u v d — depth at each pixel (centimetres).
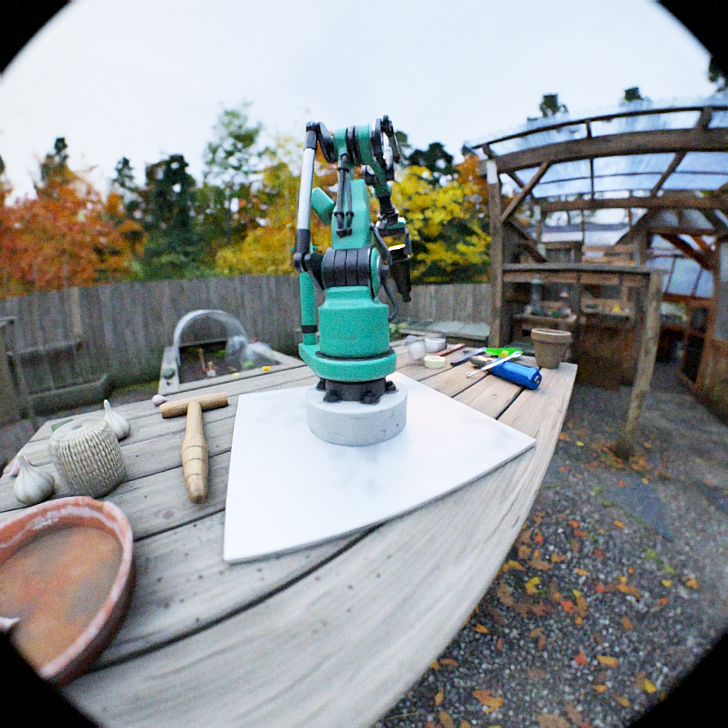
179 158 998.7
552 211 255.9
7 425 127.5
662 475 90.1
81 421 17.8
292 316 446.6
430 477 22.6
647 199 164.7
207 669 6.5
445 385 51.0
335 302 29.1
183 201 1054.6
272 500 19.7
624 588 46.0
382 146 29.2
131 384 279.5
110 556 10.8
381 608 11.3
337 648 8.8
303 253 27.4
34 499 11.7
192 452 22.4
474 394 45.3
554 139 124.5
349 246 28.6
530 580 63.9
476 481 22.5
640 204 172.6
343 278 28.4
